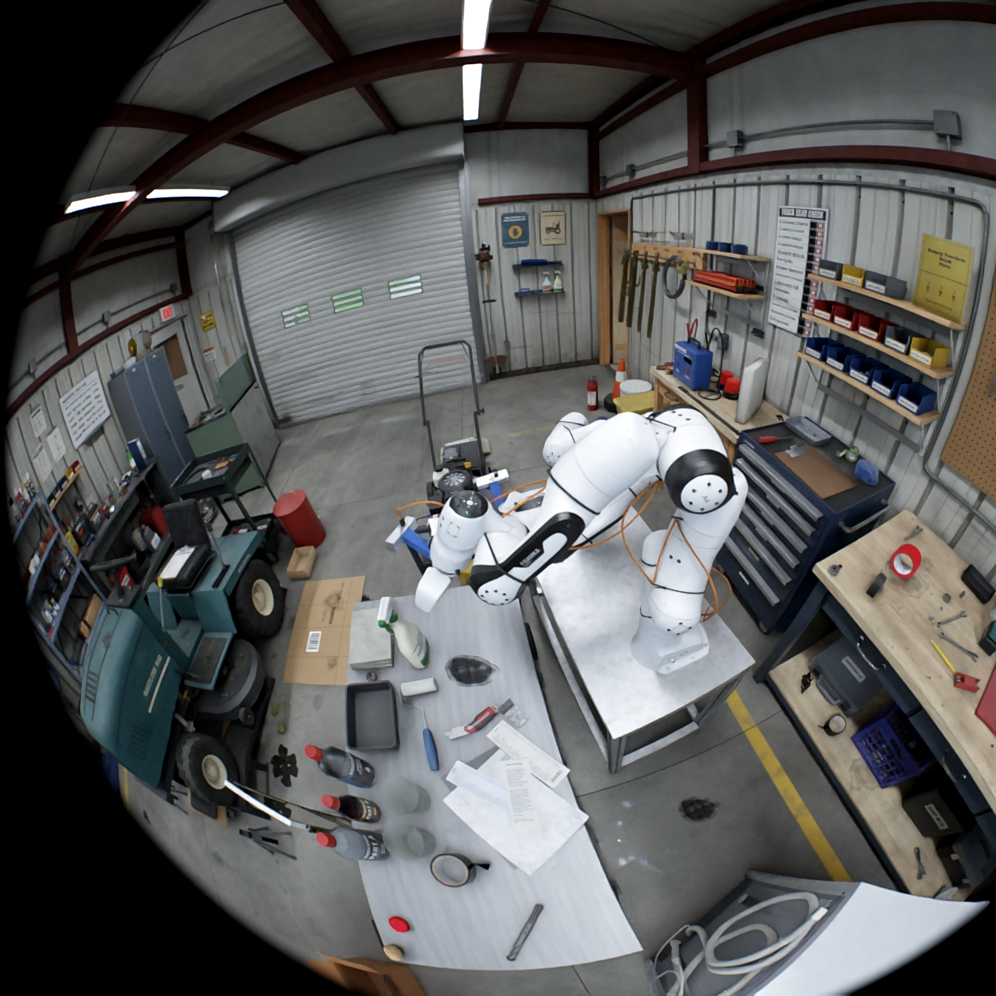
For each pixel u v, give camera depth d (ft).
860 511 3.993
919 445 3.691
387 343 12.846
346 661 4.861
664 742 3.844
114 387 3.794
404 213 10.627
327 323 11.474
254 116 2.591
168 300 6.381
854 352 4.412
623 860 2.614
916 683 2.015
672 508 8.565
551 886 1.236
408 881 1.032
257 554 6.074
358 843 1.002
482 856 1.398
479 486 3.142
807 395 5.656
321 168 7.568
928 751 2.378
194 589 3.381
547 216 12.621
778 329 5.974
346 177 8.210
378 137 7.859
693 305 8.470
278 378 11.509
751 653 5.326
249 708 2.974
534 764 2.144
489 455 10.543
